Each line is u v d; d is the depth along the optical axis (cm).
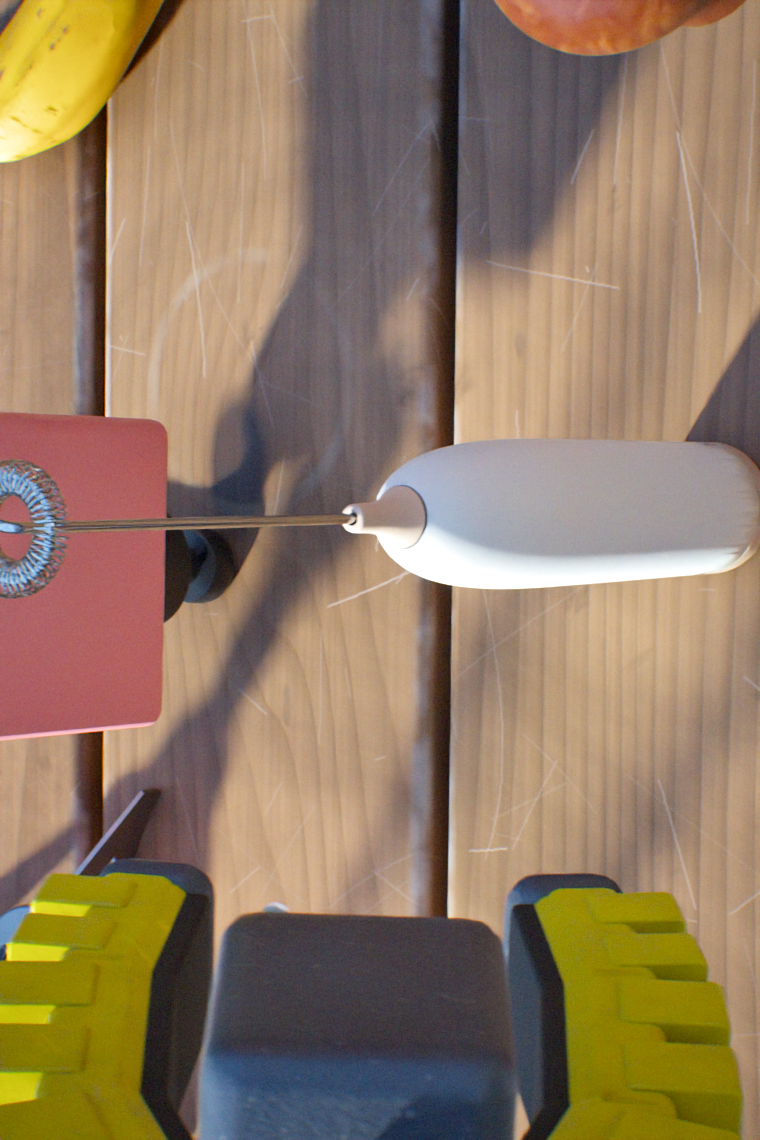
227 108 66.4
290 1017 17.7
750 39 56.5
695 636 57.9
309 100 64.6
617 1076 24.1
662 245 58.1
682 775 58.2
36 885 71.8
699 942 58.1
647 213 58.4
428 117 62.4
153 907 27.5
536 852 60.9
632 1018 25.2
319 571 64.9
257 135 65.7
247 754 66.6
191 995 27.3
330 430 64.5
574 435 59.8
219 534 66.8
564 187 59.8
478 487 47.8
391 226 63.1
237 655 66.7
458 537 47.5
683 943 26.9
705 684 57.8
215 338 66.9
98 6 65.1
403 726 63.3
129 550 59.2
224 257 66.6
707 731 57.8
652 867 58.8
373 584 63.8
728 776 57.5
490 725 61.6
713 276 57.3
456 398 62.1
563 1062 24.6
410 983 18.3
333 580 64.6
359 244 63.7
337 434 64.4
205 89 66.8
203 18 66.8
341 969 18.5
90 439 58.0
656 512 52.3
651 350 58.4
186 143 67.3
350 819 64.5
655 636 58.6
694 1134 22.9
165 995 25.7
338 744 64.7
